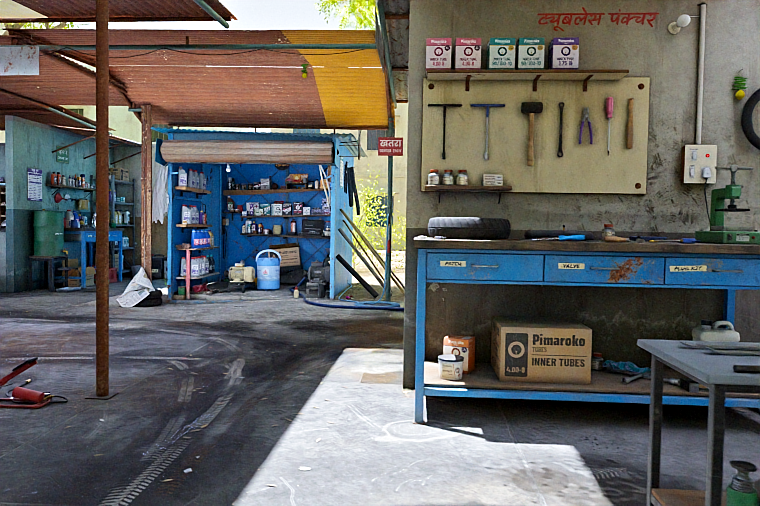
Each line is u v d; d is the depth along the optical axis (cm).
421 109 333.4
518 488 212.0
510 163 329.2
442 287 336.2
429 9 331.1
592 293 330.4
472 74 316.4
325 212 937.4
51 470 220.7
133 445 246.8
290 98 709.1
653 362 166.6
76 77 662.6
